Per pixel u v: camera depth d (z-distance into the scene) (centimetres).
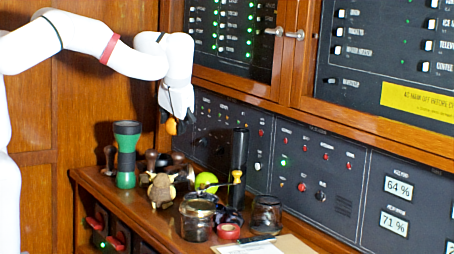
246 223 158.7
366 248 136.5
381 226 132.0
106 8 190.3
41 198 192.5
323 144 145.5
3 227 143.1
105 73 195.1
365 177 135.0
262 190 167.2
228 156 179.8
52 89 186.1
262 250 142.4
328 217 146.0
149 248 163.1
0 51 128.0
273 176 162.6
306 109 142.5
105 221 186.7
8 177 140.3
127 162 176.2
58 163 193.0
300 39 141.6
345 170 140.0
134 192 175.7
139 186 180.8
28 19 177.7
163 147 207.6
